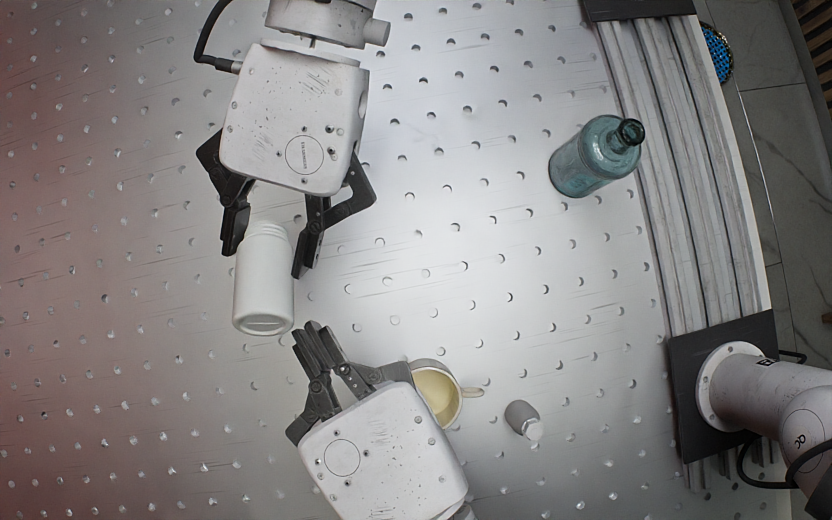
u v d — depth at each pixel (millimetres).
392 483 340
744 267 628
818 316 1453
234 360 653
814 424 336
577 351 653
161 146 670
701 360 615
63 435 647
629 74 644
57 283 660
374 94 673
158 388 651
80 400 650
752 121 1492
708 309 630
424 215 664
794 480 357
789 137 1489
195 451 646
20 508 640
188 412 649
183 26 681
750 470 641
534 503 641
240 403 650
